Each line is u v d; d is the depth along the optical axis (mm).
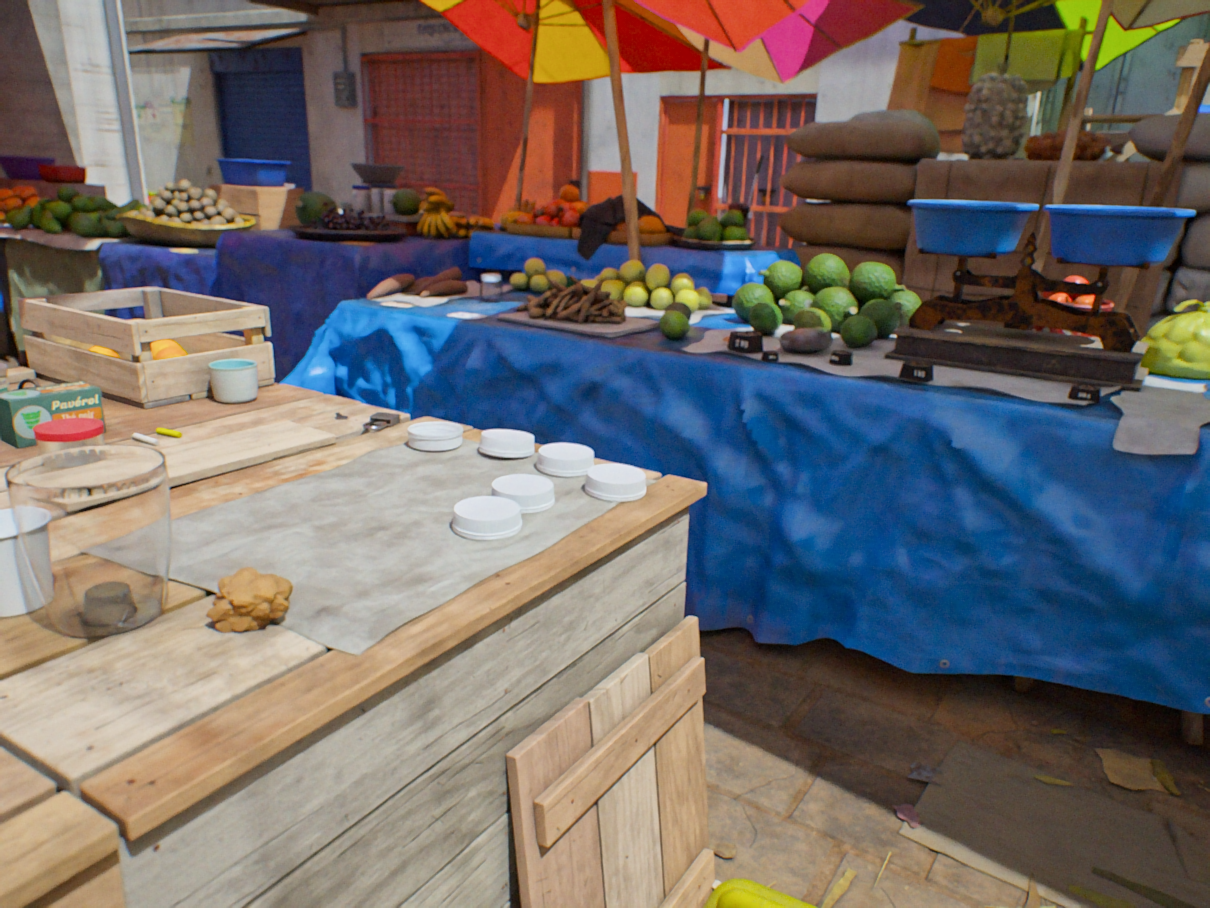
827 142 4384
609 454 2594
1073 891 1649
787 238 7881
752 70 6722
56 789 699
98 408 1516
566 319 2823
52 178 5707
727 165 7994
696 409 2427
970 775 1947
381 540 1141
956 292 2438
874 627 2216
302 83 10541
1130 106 6321
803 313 2643
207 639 902
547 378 2648
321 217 3789
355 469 1391
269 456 1415
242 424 1607
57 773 714
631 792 1310
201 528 1154
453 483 1348
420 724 940
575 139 8686
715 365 2384
